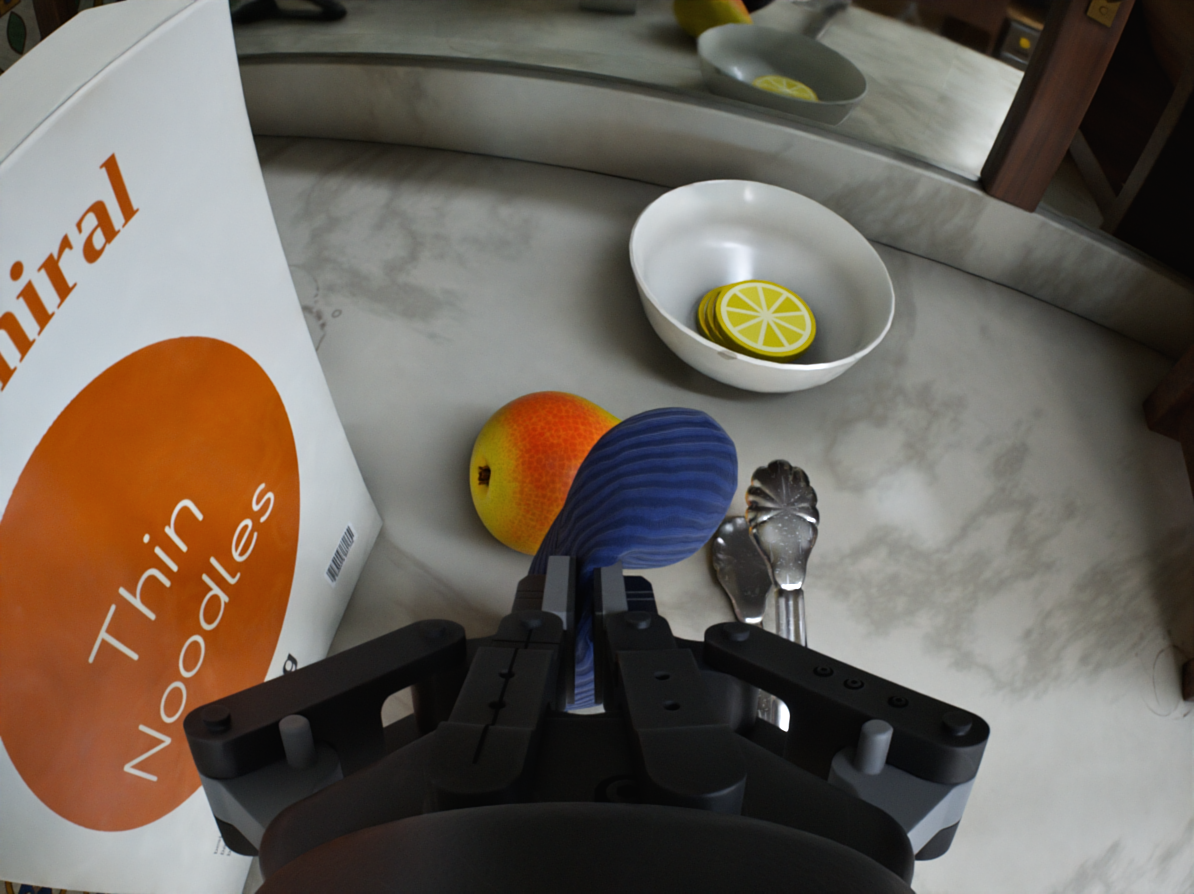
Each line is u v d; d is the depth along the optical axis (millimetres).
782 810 81
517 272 410
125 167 105
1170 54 266
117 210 108
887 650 306
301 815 75
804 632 252
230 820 87
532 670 107
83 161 93
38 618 107
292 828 72
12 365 90
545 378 370
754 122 407
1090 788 267
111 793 135
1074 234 397
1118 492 367
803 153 416
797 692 113
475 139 460
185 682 172
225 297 157
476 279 405
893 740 98
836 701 106
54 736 112
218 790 86
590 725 102
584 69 411
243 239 157
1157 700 293
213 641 186
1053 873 243
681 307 392
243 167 145
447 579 308
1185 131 303
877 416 377
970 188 400
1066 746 280
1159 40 263
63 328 103
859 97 382
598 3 368
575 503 187
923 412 383
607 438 192
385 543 313
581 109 425
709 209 395
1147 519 359
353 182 449
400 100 439
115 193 106
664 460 186
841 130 406
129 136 103
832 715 107
